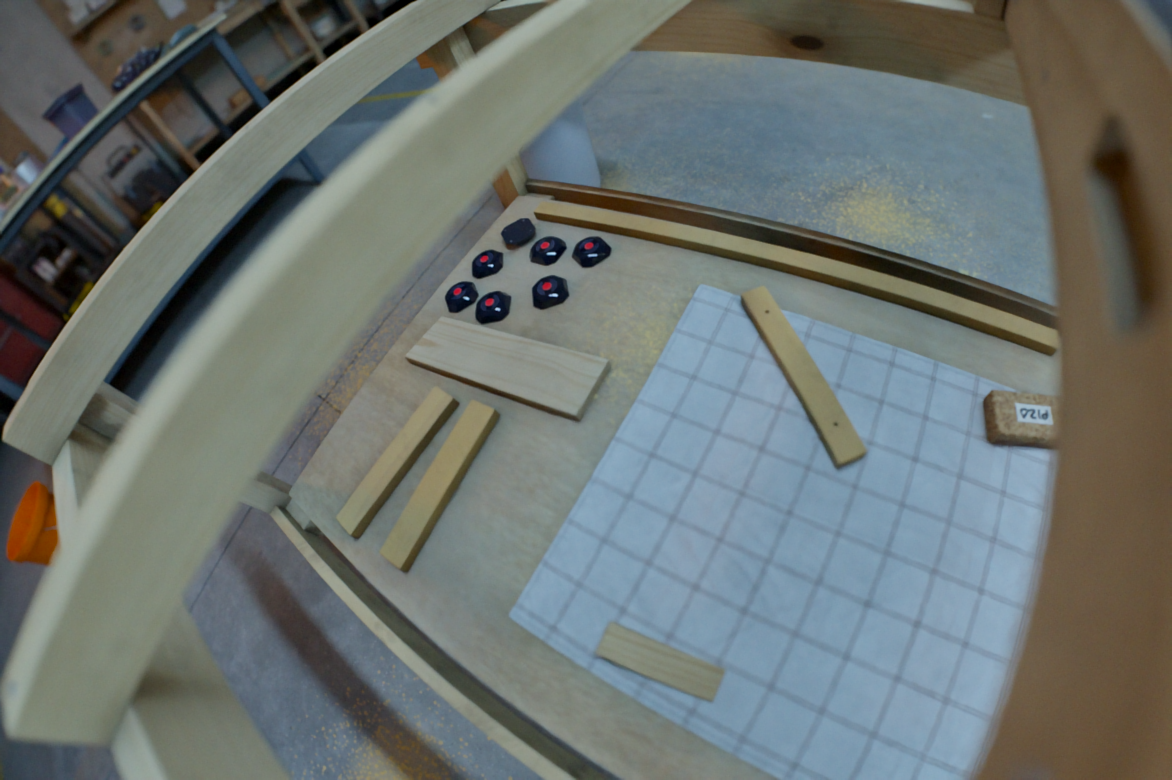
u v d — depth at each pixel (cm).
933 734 31.8
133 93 95.9
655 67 148.6
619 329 67.1
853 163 98.9
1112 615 6.4
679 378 60.2
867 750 33.1
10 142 160.6
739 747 36.8
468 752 56.4
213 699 21.5
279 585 78.9
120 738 14.6
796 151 105.7
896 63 39.5
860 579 42.1
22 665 11.3
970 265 76.5
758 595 44.4
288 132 44.9
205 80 267.9
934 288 59.1
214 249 179.7
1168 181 7.4
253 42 285.9
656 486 53.6
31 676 10.9
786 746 35.7
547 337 69.8
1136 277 10.5
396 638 50.1
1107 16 10.3
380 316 112.0
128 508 15.4
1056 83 16.6
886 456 47.8
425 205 25.6
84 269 221.5
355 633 70.4
